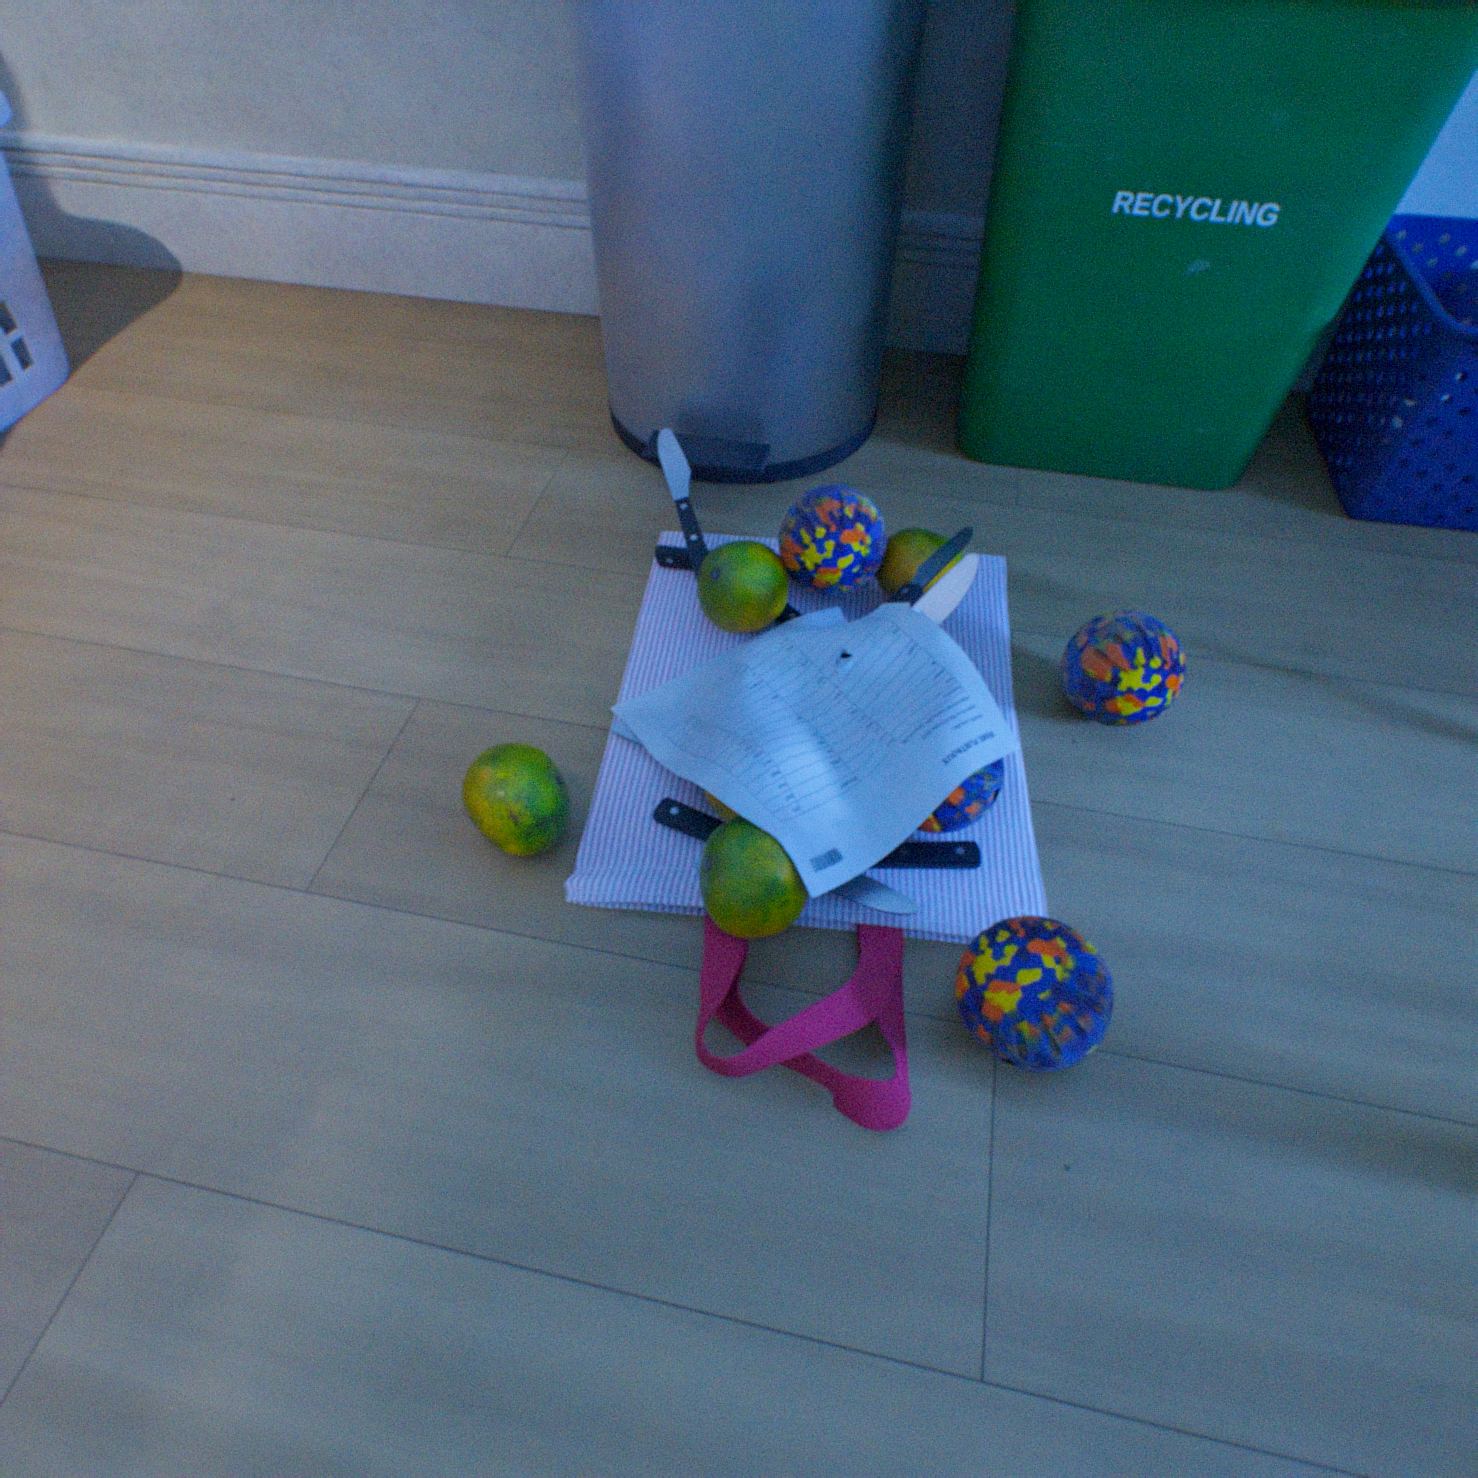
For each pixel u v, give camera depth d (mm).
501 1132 547
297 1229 513
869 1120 531
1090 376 892
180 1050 578
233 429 1028
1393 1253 508
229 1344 478
